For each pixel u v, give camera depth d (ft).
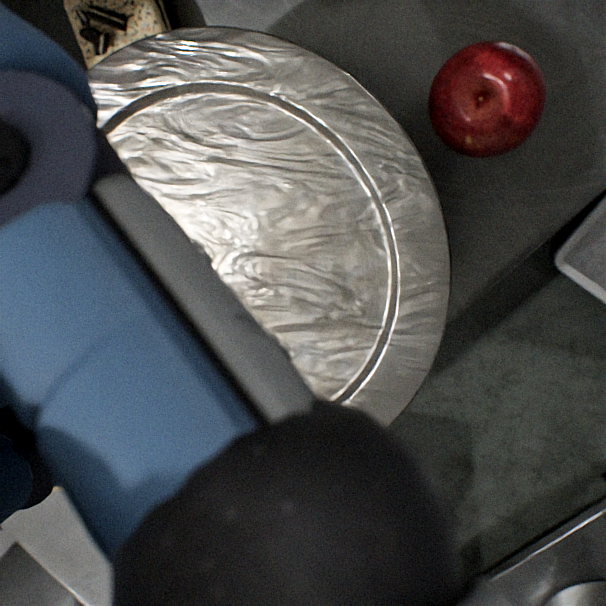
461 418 4.871
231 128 1.263
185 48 1.222
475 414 4.830
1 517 0.265
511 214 1.642
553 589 4.665
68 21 1.819
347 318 1.314
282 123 1.232
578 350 4.476
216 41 1.200
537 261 4.374
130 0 1.616
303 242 1.291
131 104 1.291
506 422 4.780
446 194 1.672
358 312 1.304
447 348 4.736
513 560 4.767
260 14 1.667
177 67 1.238
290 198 1.272
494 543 5.111
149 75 1.259
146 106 1.298
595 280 3.740
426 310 1.242
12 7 1.854
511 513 4.991
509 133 1.351
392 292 1.266
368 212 1.237
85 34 1.654
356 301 1.298
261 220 1.302
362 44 1.620
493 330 4.600
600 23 1.464
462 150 1.423
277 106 1.224
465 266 1.714
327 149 1.223
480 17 1.528
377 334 1.306
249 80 1.206
